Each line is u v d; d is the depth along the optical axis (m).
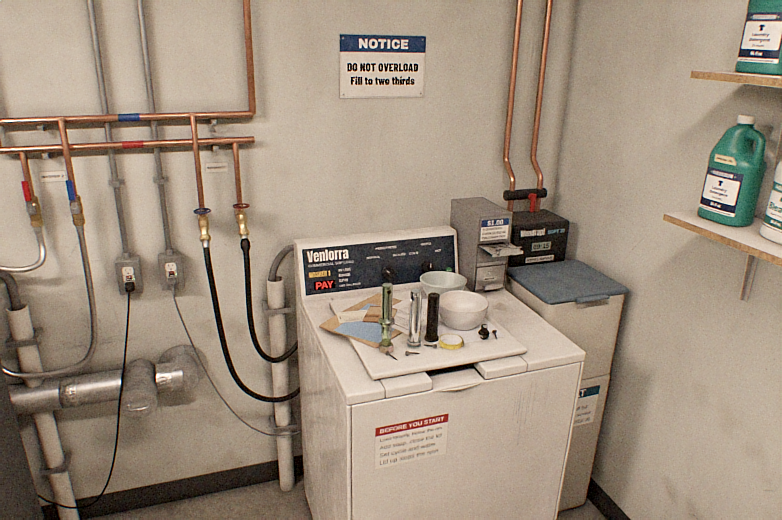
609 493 2.162
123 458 2.094
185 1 1.646
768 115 1.413
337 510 1.629
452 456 1.545
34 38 1.554
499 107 2.097
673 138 1.708
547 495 1.738
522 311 1.803
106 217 1.783
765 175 1.438
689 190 1.672
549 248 2.110
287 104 1.845
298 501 2.246
